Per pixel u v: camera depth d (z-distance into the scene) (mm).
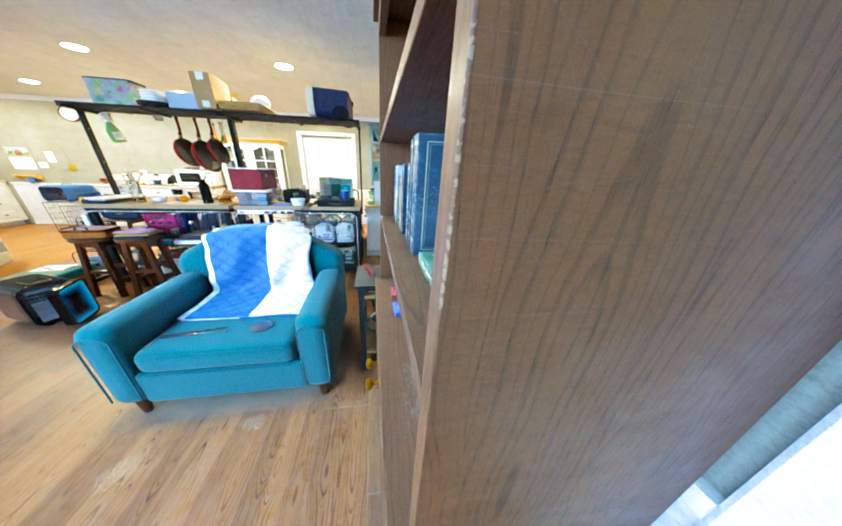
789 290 148
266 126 4174
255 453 938
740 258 130
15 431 987
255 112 1996
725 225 119
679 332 150
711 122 95
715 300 142
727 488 269
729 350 167
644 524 309
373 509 793
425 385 150
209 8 1491
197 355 955
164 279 2032
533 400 157
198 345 978
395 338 635
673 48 82
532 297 120
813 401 215
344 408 1128
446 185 99
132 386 962
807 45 88
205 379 1015
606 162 96
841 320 172
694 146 98
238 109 1916
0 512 759
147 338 1010
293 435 1006
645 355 154
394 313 744
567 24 75
